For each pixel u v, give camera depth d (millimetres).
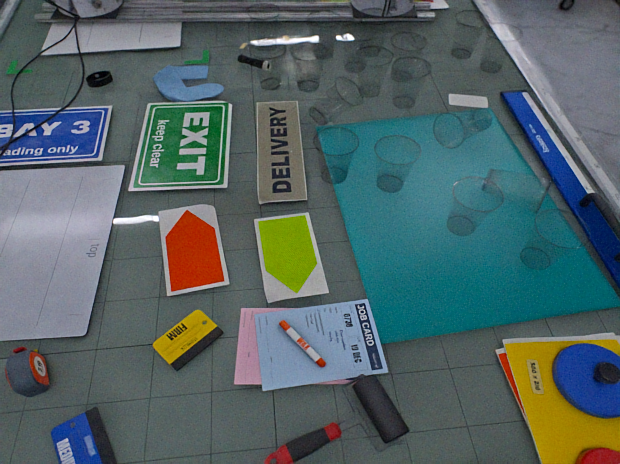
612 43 2970
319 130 1152
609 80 2727
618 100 2611
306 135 1156
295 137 1129
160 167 1067
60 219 975
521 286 881
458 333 833
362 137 1137
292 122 1165
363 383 725
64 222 970
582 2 3295
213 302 870
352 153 1102
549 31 3057
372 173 1062
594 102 2600
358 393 727
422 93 1261
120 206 1014
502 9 3232
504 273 898
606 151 2356
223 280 885
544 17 3167
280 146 1107
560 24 3111
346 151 1106
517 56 1354
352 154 1100
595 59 2859
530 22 3126
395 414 700
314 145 1134
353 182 1045
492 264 911
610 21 3136
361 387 724
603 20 3144
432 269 903
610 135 2431
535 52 2905
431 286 880
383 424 691
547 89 1258
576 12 3209
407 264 910
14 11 1512
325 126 1162
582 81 2720
